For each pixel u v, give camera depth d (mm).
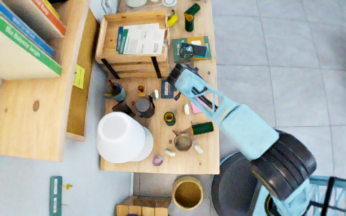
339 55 1864
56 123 393
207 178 1678
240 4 2093
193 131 997
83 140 861
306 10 2031
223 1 2116
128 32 996
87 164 923
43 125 394
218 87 1870
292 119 1742
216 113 507
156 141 1049
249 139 425
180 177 1697
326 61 1858
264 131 419
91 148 974
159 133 1058
